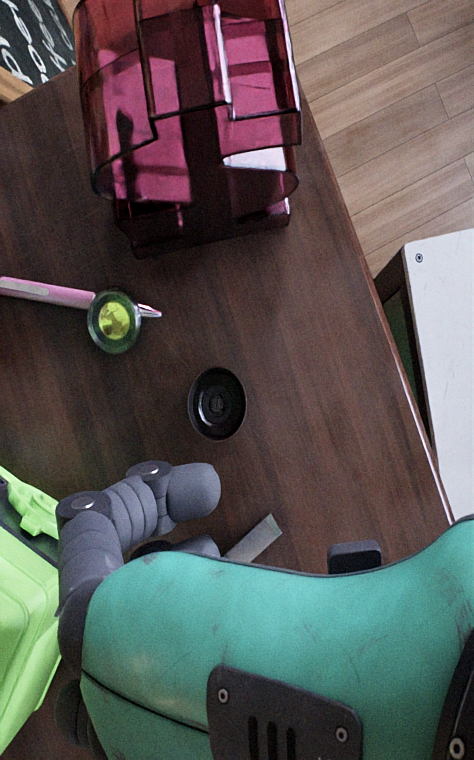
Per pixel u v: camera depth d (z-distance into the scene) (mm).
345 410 465
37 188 476
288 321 468
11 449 468
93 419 468
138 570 183
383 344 467
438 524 461
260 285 470
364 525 462
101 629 182
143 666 171
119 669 176
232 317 469
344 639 147
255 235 471
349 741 140
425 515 461
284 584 166
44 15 921
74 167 476
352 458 464
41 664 382
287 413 466
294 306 469
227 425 421
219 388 423
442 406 920
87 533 231
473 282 927
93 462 467
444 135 1240
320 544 462
